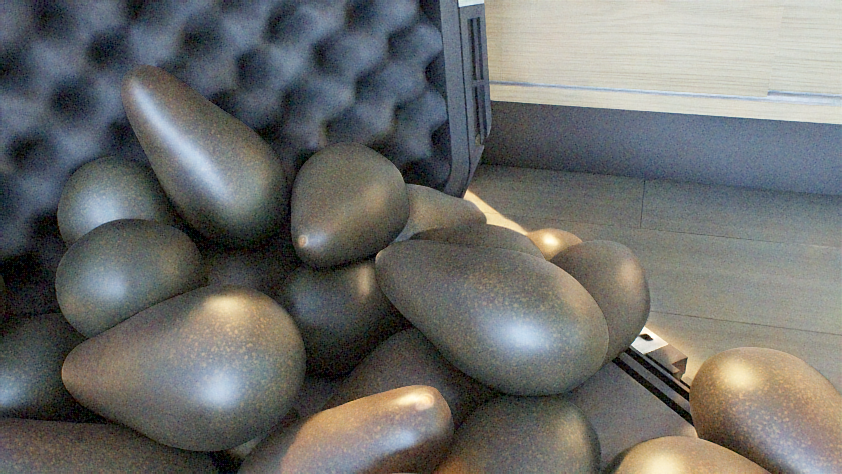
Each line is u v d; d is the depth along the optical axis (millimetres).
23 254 482
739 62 832
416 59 577
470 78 587
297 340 333
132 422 338
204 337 318
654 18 833
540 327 339
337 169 446
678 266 795
